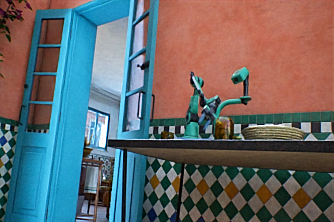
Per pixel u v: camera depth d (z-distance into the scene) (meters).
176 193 2.035
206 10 2.171
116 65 7.526
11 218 2.856
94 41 3.424
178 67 2.227
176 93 2.194
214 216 1.845
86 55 3.314
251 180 1.750
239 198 1.772
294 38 1.760
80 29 3.255
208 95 2.032
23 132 3.001
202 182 1.933
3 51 3.032
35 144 2.944
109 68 7.788
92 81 9.020
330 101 1.587
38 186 2.863
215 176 1.888
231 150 1.099
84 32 3.302
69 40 3.118
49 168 2.857
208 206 1.882
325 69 1.630
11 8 2.982
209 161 1.632
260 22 1.906
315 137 1.593
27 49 3.255
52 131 2.924
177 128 2.125
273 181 1.677
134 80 2.473
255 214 1.705
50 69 3.256
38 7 3.388
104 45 6.464
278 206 1.638
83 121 3.243
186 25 2.255
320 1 1.711
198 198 1.929
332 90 1.591
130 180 2.105
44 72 3.082
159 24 2.421
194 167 1.987
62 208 2.975
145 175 2.217
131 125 2.391
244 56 1.928
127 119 2.343
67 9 3.154
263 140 1.009
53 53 3.279
